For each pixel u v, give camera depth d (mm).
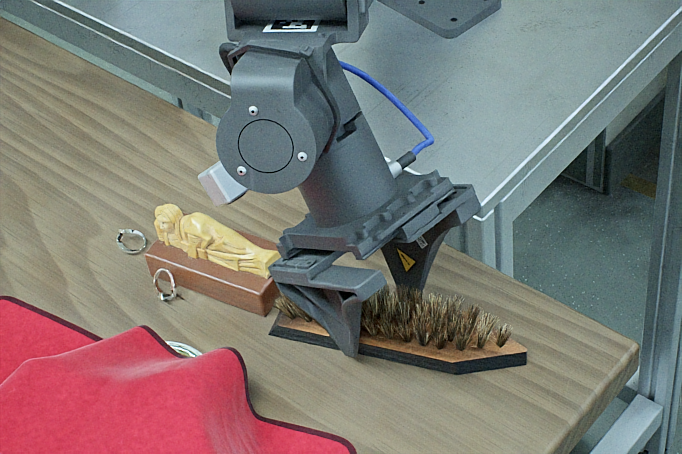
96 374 798
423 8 1111
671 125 1265
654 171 2051
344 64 832
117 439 752
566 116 1004
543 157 993
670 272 1399
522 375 836
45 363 803
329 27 740
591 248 1946
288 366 863
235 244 889
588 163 2009
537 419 810
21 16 1279
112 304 923
